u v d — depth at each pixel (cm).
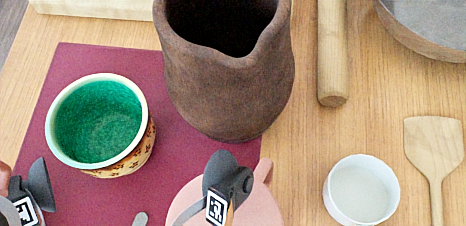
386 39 47.7
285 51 31.7
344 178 41.1
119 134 42.8
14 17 131.3
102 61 48.7
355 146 42.6
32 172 26.0
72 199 42.0
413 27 47.5
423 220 39.2
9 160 44.3
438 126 42.1
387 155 42.0
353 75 46.0
